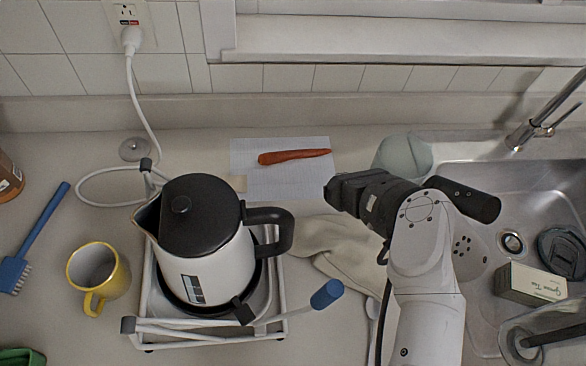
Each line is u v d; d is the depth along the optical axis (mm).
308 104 835
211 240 446
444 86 855
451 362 338
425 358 337
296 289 699
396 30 776
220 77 758
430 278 363
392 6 776
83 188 758
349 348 654
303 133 891
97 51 669
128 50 606
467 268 431
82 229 714
